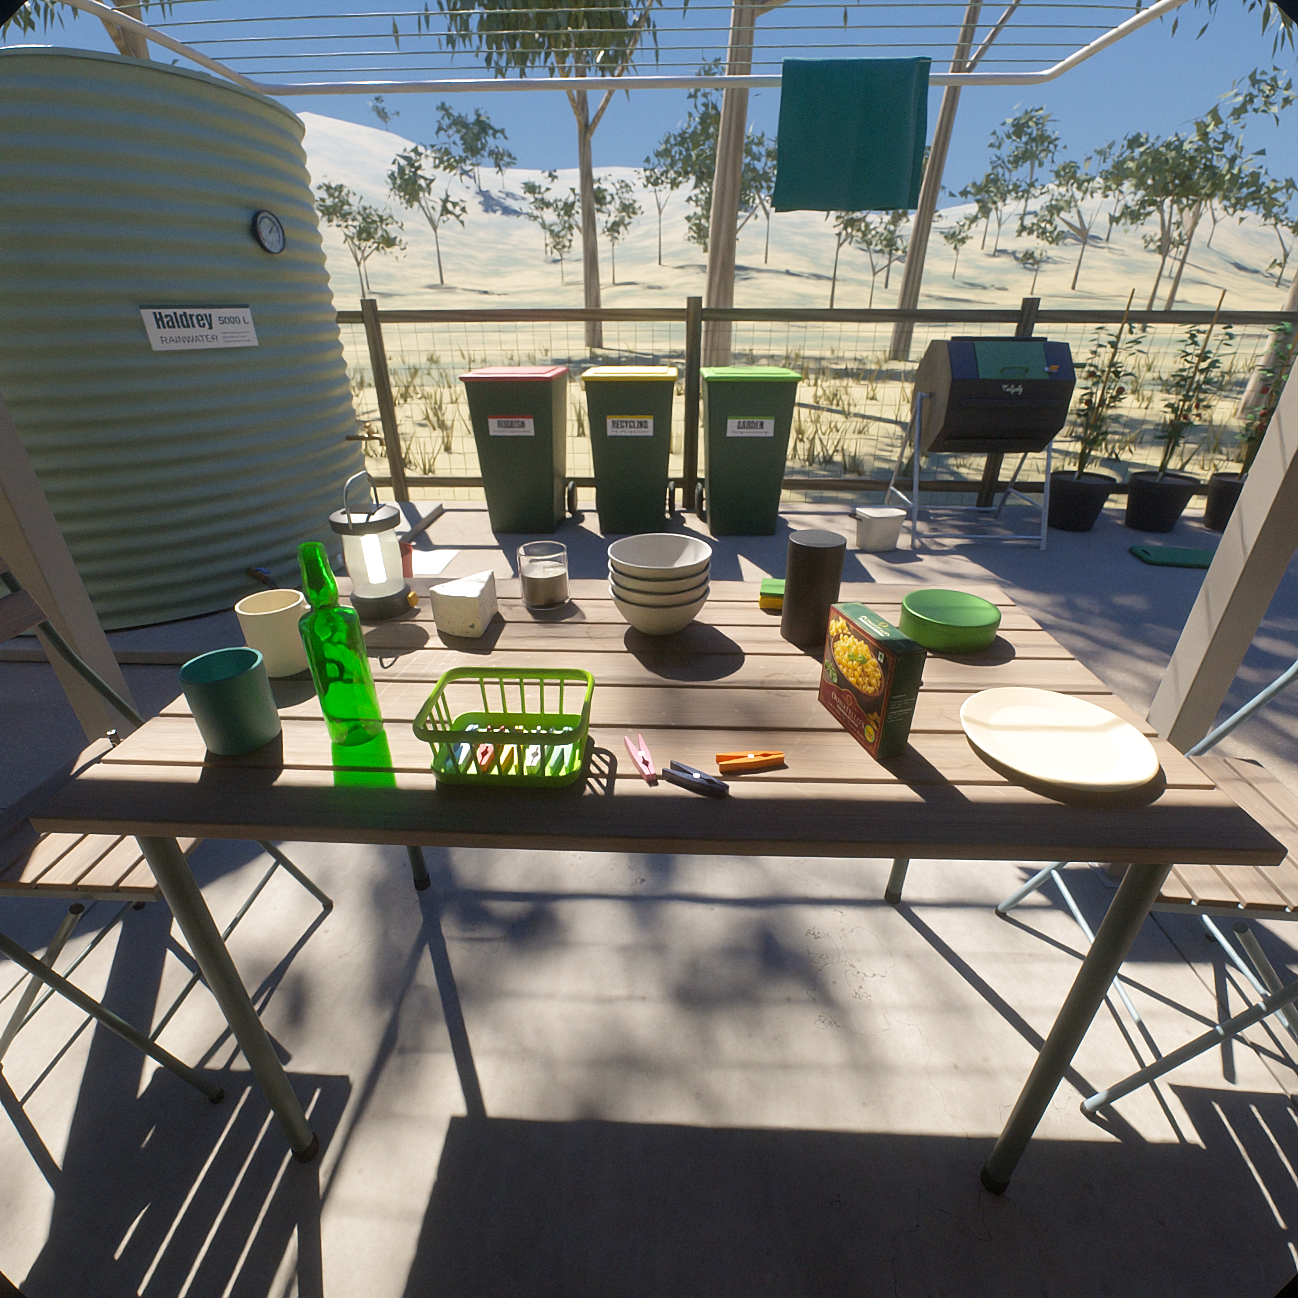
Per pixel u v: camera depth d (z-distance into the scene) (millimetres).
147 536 2427
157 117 2075
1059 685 849
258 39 1489
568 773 664
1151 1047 1013
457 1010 1223
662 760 713
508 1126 1047
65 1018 1204
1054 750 711
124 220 2086
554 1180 982
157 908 1428
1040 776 659
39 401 2132
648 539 1013
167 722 777
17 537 1209
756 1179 982
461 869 1534
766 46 1550
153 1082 1105
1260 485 1116
